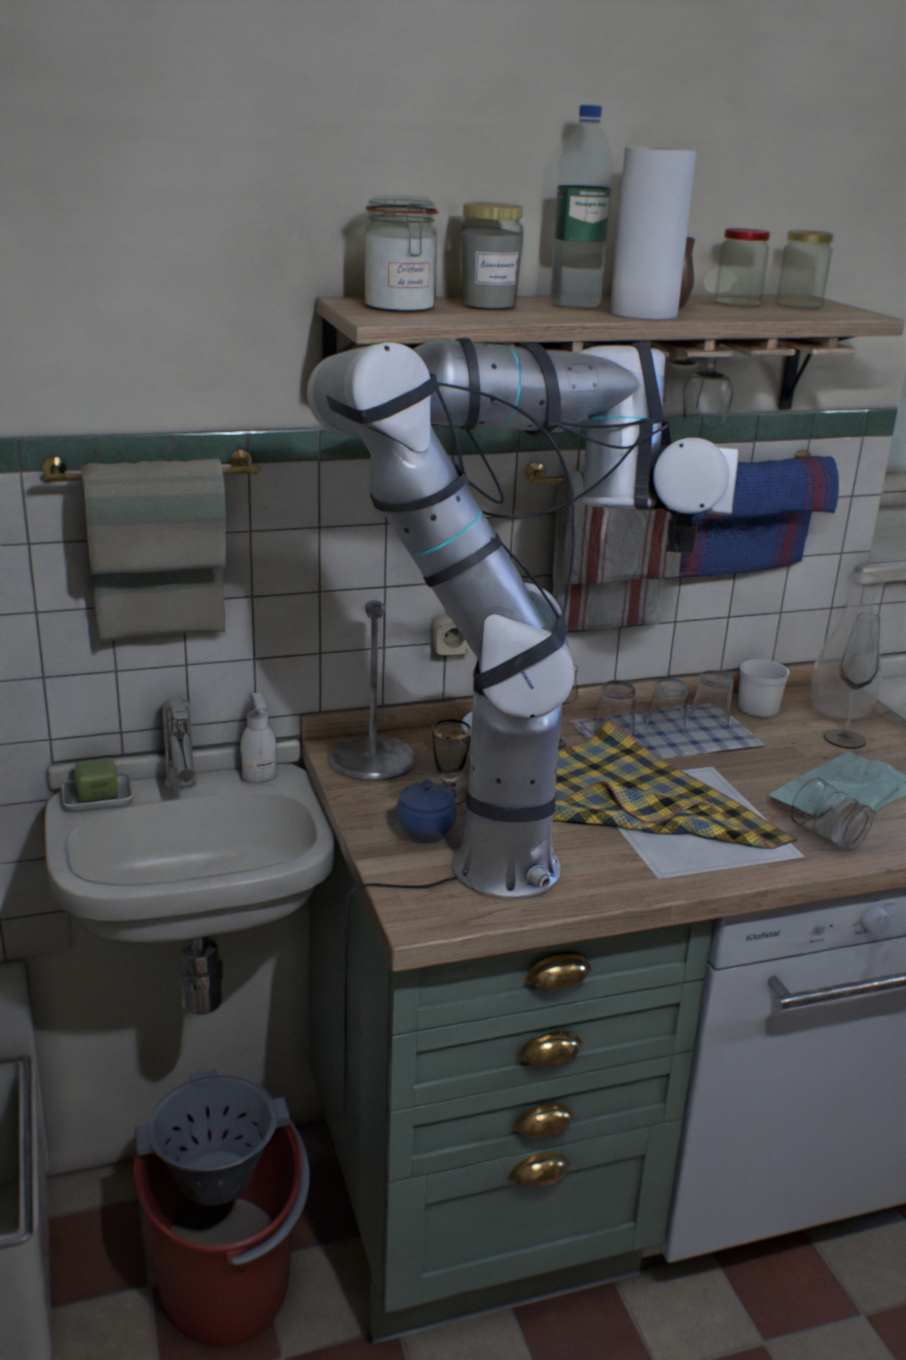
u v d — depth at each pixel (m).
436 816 1.844
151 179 1.740
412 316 1.743
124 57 1.669
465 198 1.882
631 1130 2.004
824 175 2.044
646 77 1.890
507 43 1.809
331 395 1.473
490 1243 2.023
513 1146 1.934
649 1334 2.160
